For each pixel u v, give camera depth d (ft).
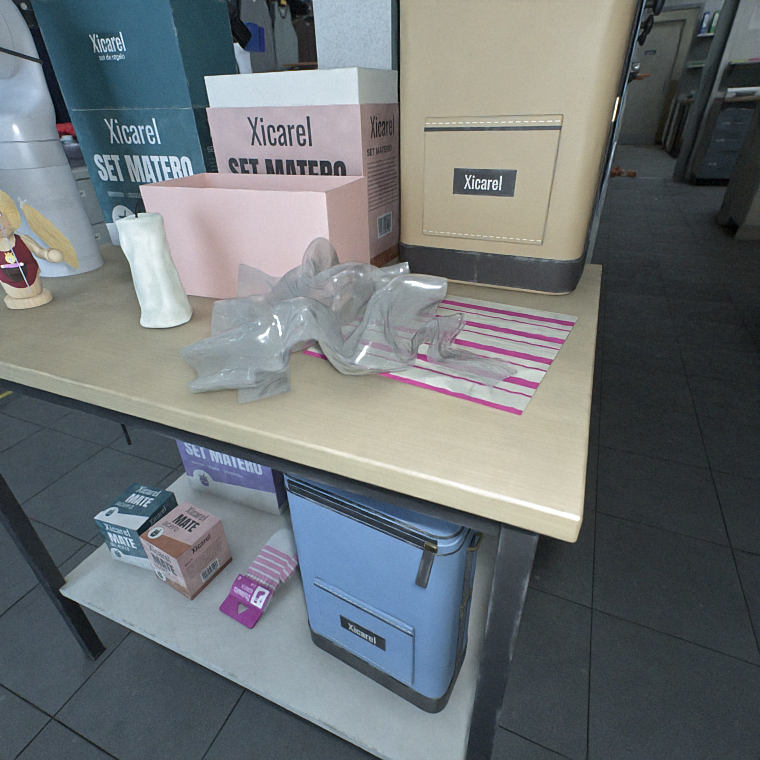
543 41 1.467
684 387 5.754
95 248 2.311
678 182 18.708
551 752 2.601
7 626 3.333
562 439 1.062
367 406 1.200
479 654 2.358
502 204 1.732
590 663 3.004
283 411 1.191
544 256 1.766
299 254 1.684
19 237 1.805
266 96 1.930
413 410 1.179
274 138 1.990
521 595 1.124
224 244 1.772
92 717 2.820
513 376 1.305
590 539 3.820
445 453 1.031
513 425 1.113
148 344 1.556
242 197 1.647
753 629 3.176
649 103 31.562
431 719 2.121
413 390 1.261
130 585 2.759
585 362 1.368
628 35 1.443
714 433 4.966
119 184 2.476
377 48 2.161
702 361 6.295
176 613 2.597
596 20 1.388
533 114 1.569
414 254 2.007
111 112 2.277
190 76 2.074
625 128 32.699
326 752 2.627
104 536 2.809
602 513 4.066
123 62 2.126
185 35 2.016
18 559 3.823
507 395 1.222
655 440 4.890
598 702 2.806
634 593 3.403
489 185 1.718
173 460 4.826
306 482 1.761
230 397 1.257
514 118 1.585
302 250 1.672
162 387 1.312
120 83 2.183
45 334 1.648
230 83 1.976
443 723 2.106
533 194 1.668
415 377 1.316
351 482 1.195
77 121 2.377
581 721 2.724
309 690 2.237
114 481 4.581
